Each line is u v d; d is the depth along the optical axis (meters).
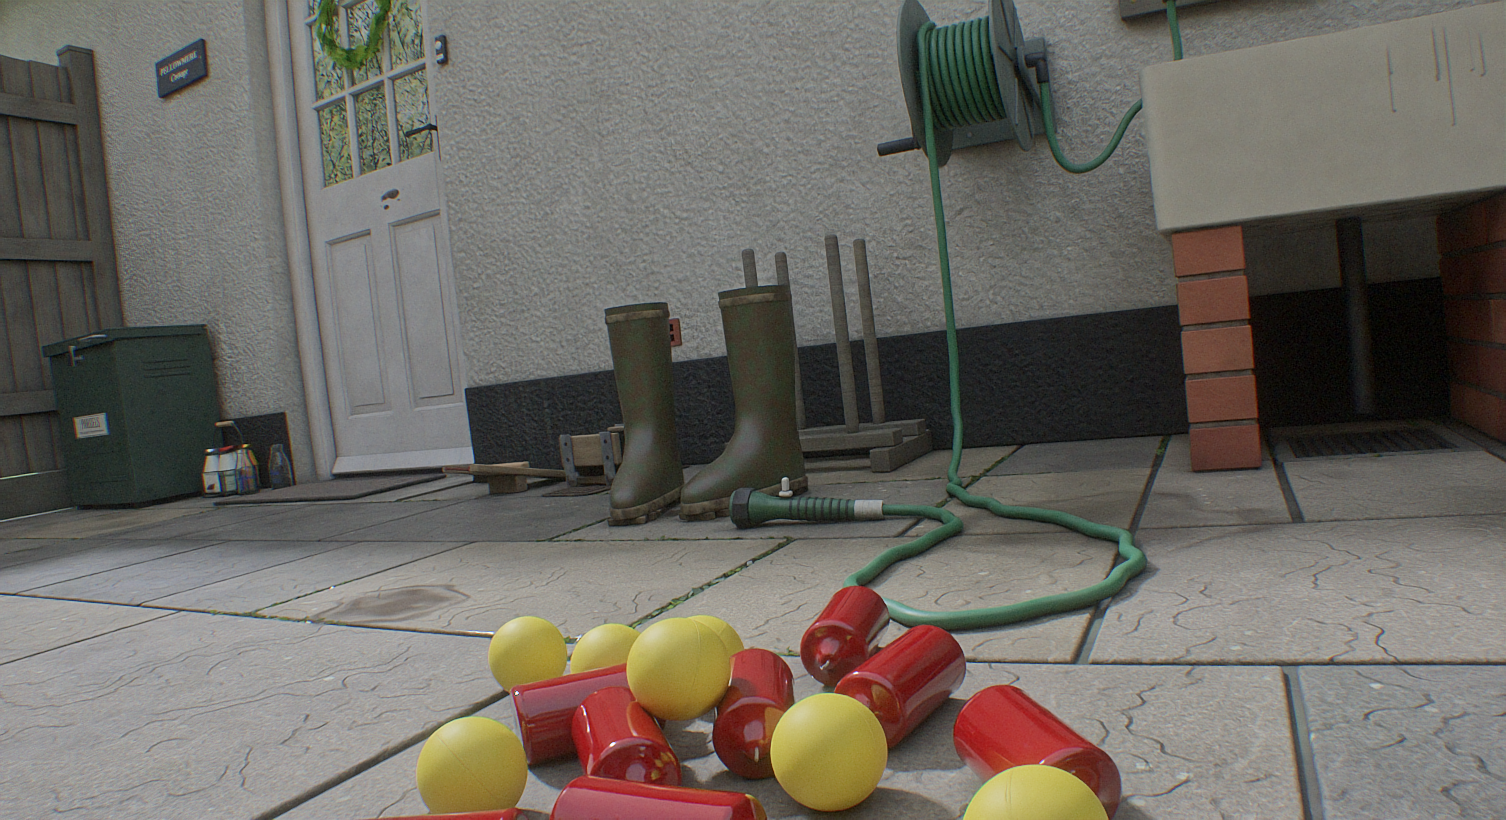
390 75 2.846
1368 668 0.584
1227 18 1.700
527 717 0.592
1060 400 1.922
